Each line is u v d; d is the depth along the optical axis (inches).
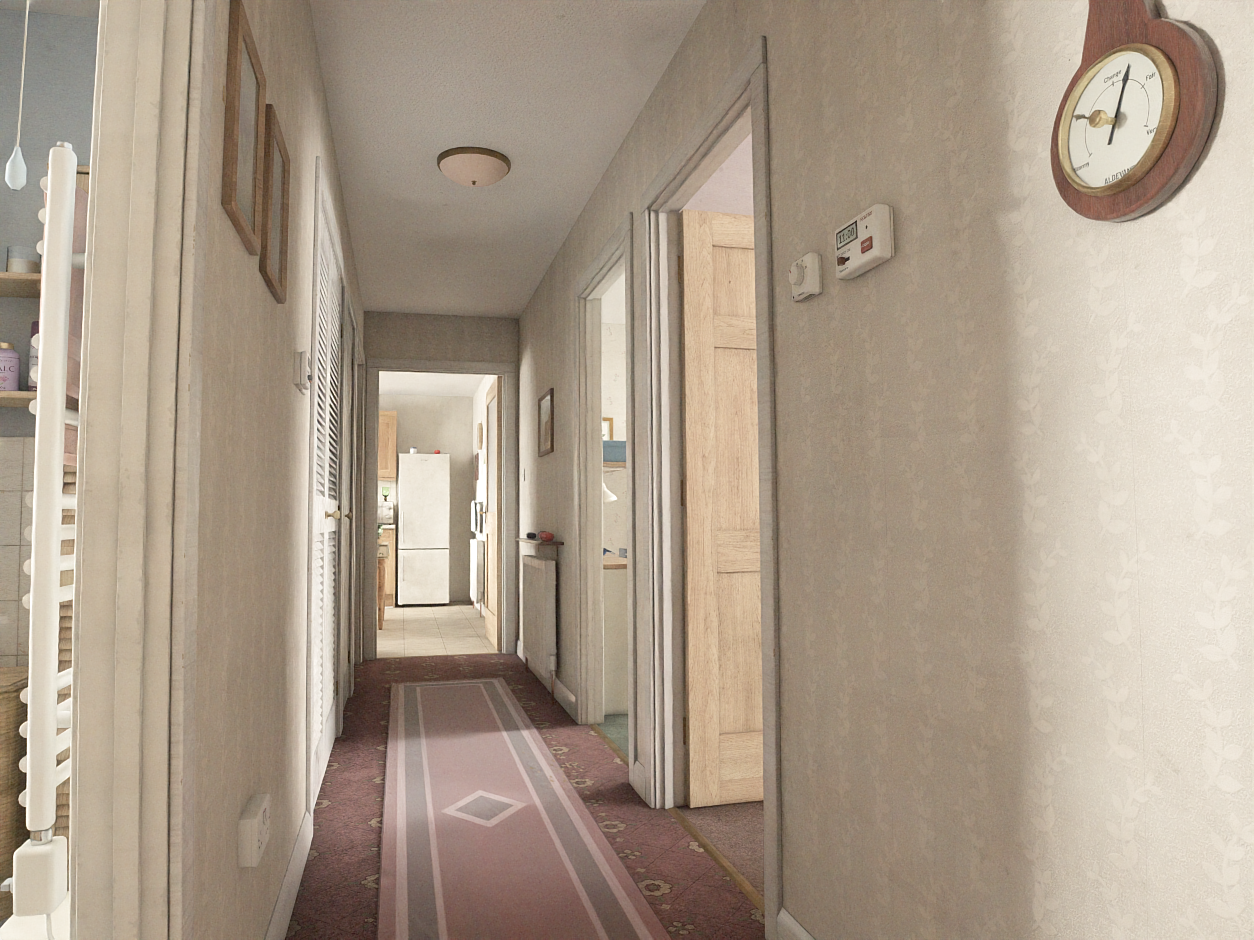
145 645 39.79
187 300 41.47
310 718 98.91
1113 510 39.36
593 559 157.94
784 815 73.08
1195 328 35.19
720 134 92.17
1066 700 42.03
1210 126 34.13
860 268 59.80
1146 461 37.58
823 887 66.10
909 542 55.54
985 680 48.03
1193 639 35.13
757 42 78.60
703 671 110.77
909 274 55.76
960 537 50.41
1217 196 34.15
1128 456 38.55
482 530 348.53
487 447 275.45
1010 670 46.03
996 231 47.45
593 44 102.81
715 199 121.77
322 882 87.32
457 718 159.75
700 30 95.83
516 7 95.01
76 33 94.30
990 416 47.90
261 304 65.73
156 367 40.70
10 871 76.60
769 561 75.28
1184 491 35.67
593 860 92.57
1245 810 32.64
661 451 112.80
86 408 39.80
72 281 46.80
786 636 73.21
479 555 329.56
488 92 114.33
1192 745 35.05
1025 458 45.13
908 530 55.67
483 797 114.00
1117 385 39.19
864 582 60.93
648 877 88.56
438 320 239.22
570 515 167.32
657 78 111.06
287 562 82.44
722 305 115.39
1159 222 36.92
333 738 140.68
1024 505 45.17
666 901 82.86
